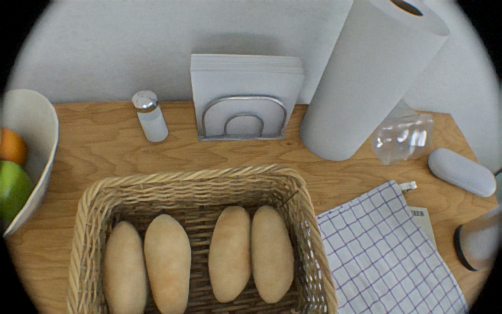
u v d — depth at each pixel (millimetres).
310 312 228
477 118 564
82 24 285
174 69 375
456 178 363
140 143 353
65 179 306
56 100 393
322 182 357
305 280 252
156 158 343
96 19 283
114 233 239
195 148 361
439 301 274
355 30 227
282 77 288
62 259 253
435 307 270
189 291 254
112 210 269
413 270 295
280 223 267
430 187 379
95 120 365
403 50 206
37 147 300
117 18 288
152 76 382
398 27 192
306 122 371
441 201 366
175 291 220
